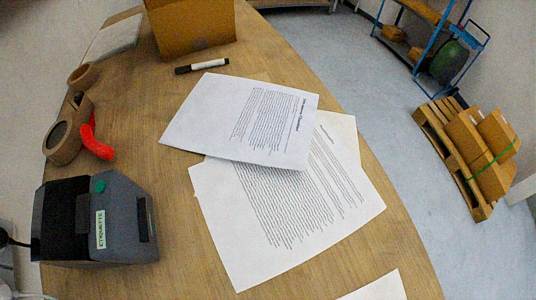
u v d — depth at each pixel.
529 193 0.862
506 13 0.739
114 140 0.356
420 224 1.121
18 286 0.123
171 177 0.322
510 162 0.987
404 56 2.028
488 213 0.984
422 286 0.232
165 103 0.407
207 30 0.467
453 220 1.119
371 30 2.523
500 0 0.723
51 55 0.360
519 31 0.690
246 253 0.268
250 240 0.278
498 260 0.880
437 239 1.057
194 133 0.368
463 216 1.129
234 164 0.337
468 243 1.011
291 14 2.568
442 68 1.473
